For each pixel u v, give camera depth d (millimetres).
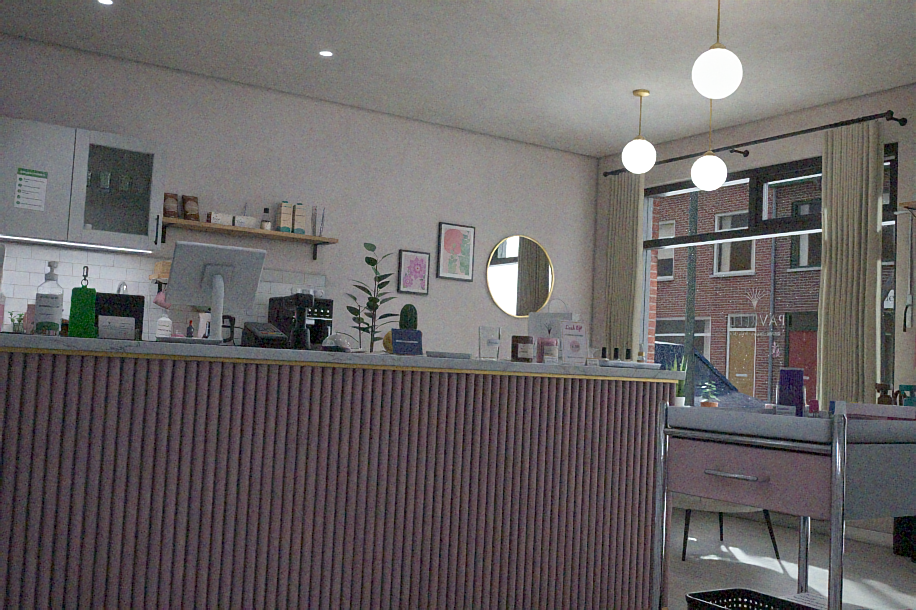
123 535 2303
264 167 6089
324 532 2586
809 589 4067
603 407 3132
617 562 3147
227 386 2446
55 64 5423
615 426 3161
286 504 2524
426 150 6749
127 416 2310
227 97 5970
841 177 5442
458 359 2804
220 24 4971
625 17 4596
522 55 5229
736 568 4451
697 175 5509
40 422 2203
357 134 6457
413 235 6670
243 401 2478
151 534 2334
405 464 2723
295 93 6199
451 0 4493
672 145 6928
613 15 4579
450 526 2806
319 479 2578
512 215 7140
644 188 7236
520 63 5368
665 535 3270
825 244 5514
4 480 2158
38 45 5377
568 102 6095
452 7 4580
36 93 5364
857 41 4752
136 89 5667
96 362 2280
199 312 5822
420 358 2734
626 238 6923
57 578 2211
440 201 6799
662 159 7004
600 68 5384
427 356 2899
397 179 6614
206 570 2403
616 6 4464
